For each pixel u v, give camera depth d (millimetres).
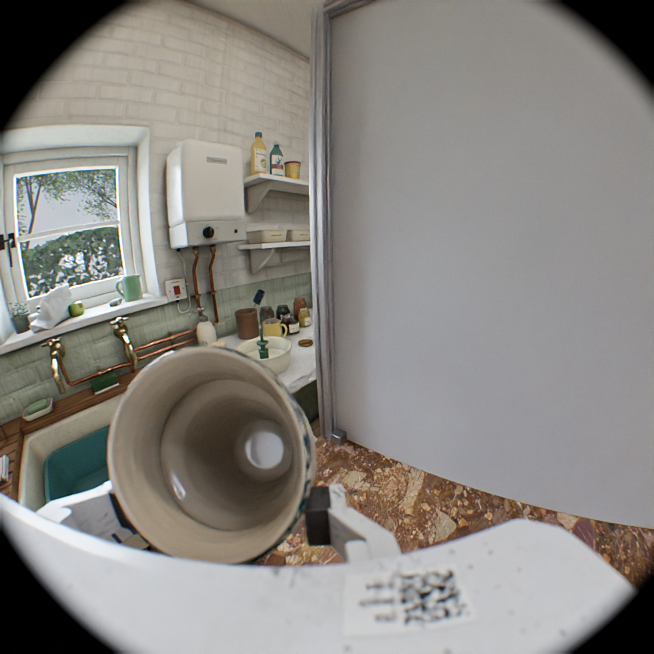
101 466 608
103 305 814
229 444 150
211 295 1091
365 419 540
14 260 489
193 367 91
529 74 192
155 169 736
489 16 173
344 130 372
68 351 612
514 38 175
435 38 231
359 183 392
